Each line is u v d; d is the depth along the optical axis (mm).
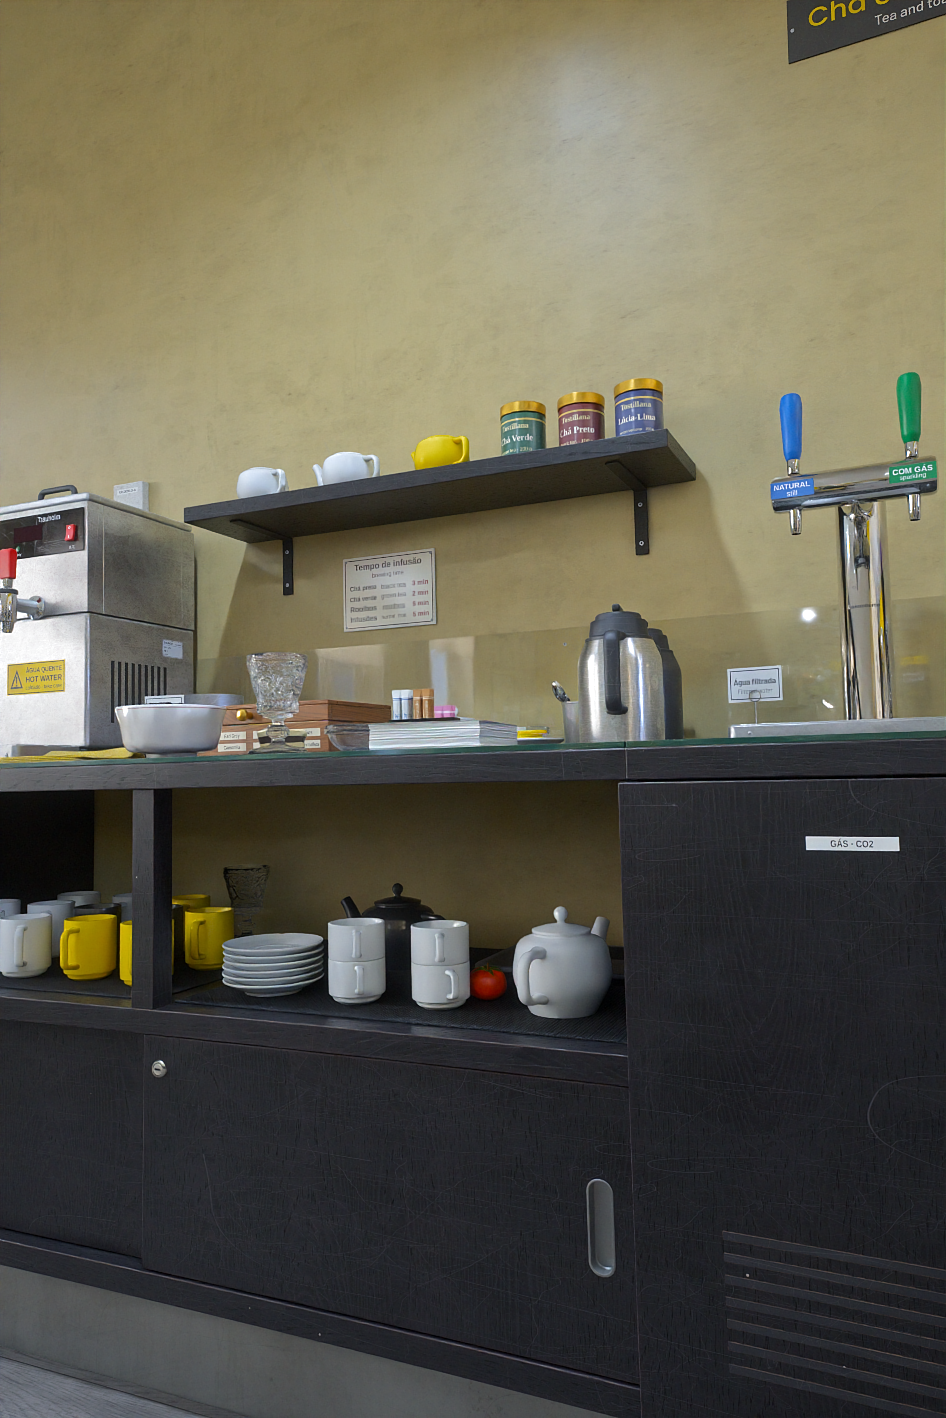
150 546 2048
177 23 2318
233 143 2232
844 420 1661
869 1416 1008
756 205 1743
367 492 1791
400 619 1984
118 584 1961
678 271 1794
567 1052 1175
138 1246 1450
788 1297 1044
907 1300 999
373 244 2065
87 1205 1494
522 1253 1188
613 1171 1149
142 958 1446
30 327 2464
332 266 2104
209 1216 1376
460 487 1763
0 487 2477
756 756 1093
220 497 2193
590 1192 1164
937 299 1614
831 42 1704
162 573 2076
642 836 1134
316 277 2120
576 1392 1149
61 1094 1528
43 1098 1542
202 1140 1388
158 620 2058
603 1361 1142
